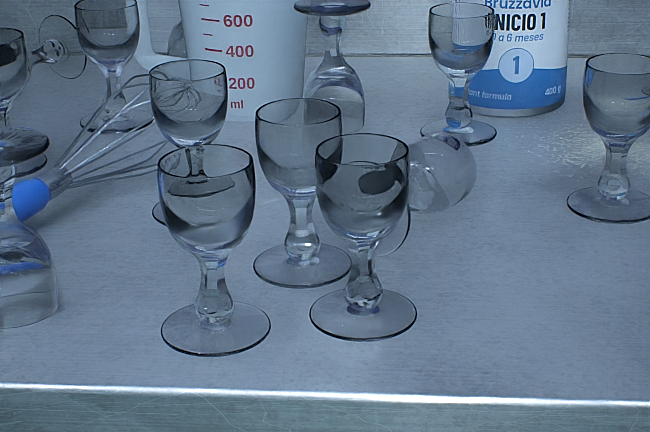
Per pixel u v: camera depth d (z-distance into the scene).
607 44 1.103
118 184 0.837
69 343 0.629
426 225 0.762
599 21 1.095
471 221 0.767
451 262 0.711
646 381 0.584
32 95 1.032
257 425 0.589
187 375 0.597
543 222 0.763
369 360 0.608
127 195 0.818
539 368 0.597
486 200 0.798
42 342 0.631
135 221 0.776
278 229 0.761
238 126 0.947
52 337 0.636
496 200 0.798
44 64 1.121
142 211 0.792
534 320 0.643
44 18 1.138
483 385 0.583
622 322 0.639
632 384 0.582
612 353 0.610
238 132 0.934
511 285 0.682
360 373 0.596
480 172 0.846
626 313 0.649
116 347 0.625
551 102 0.958
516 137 0.911
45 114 0.984
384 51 1.124
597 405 0.568
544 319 0.644
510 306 0.659
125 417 0.593
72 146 0.800
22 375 0.600
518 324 0.640
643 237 0.739
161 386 0.588
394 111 0.974
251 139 0.918
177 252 0.731
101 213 0.790
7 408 0.597
